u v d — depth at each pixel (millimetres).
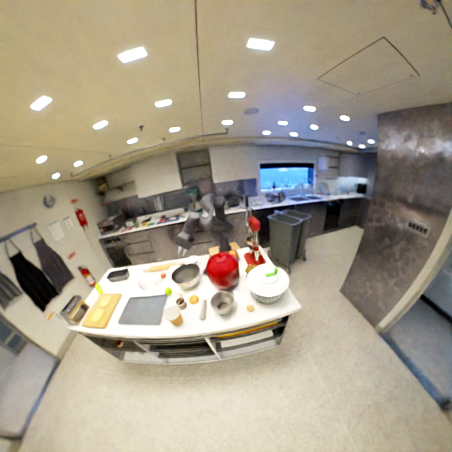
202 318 704
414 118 353
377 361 618
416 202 538
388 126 572
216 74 453
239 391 764
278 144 2495
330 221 3150
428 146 341
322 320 1244
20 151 283
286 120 1191
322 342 1018
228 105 833
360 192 2945
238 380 857
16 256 572
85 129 541
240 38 240
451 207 287
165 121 919
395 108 432
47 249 1008
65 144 558
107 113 506
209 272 850
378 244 949
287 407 576
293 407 564
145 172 2124
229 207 2671
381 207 871
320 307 1406
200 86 541
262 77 491
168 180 2269
